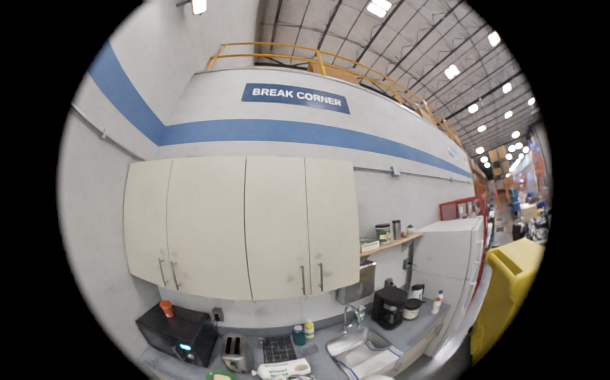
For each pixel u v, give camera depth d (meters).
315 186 0.737
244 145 0.971
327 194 0.745
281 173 0.705
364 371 0.249
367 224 1.098
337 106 1.294
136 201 0.433
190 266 0.482
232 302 0.700
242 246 0.584
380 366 0.248
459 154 2.546
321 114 1.215
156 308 0.346
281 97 1.145
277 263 0.608
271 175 0.690
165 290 0.540
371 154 1.269
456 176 2.040
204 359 0.218
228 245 0.567
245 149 0.967
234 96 1.032
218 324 0.604
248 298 0.526
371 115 1.421
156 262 0.411
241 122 0.999
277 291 0.572
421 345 0.351
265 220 0.638
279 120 1.087
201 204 0.569
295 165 0.733
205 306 0.626
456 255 0.636
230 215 0.600
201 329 0.398
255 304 0.743
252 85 1.100
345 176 0.798
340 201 0.757
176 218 0.513
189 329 0.341
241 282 0.540
